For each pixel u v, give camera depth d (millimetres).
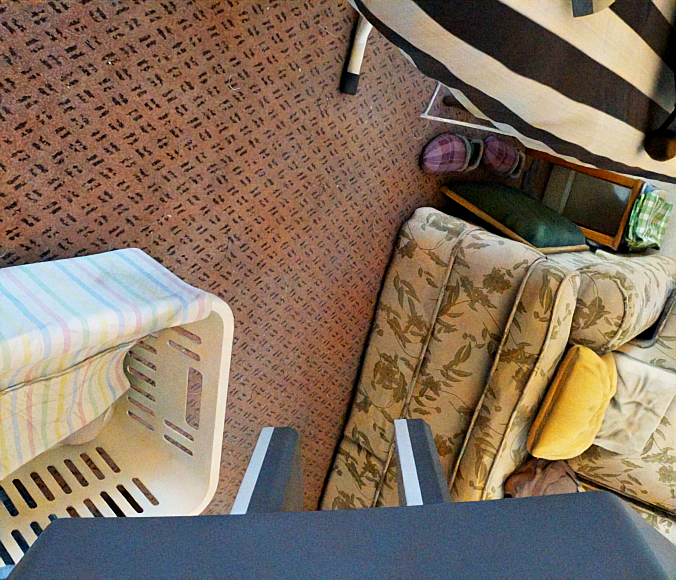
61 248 922
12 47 755
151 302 790
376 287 1641
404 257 1594
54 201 885
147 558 88
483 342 1478
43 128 830
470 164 1708
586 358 1369
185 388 989
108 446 1083
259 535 92
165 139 988
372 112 1353
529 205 1730
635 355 1719
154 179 1002
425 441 144
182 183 1048
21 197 844
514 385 1415
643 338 1795
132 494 1008
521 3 136
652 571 77
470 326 1494
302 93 1175
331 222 1394
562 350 1399
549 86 169
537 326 1367
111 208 962
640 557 80
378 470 1710
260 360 1393
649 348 1714
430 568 82
